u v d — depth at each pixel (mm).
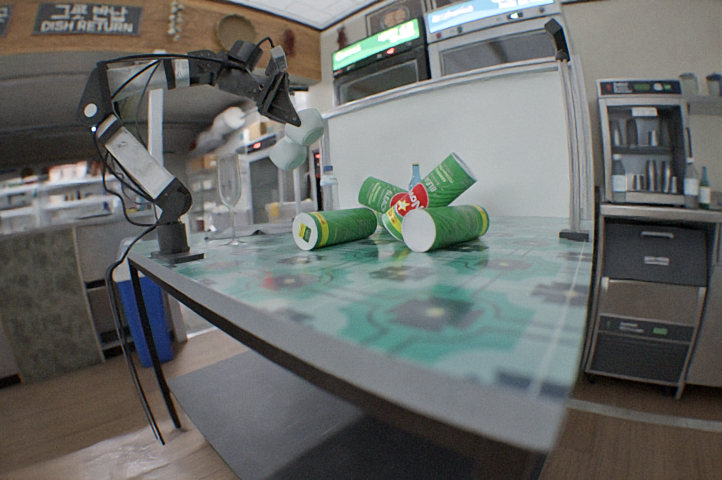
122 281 1453
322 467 704
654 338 950
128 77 458
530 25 999
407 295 275
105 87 422
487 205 1160
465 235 515
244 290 318
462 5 1168
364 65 1636
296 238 577
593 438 860
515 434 125
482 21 1137
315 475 675
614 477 654
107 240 1622
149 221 1833
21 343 1155
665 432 733
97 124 434
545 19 947
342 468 700
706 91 884
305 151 715
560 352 148
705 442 581
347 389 218
